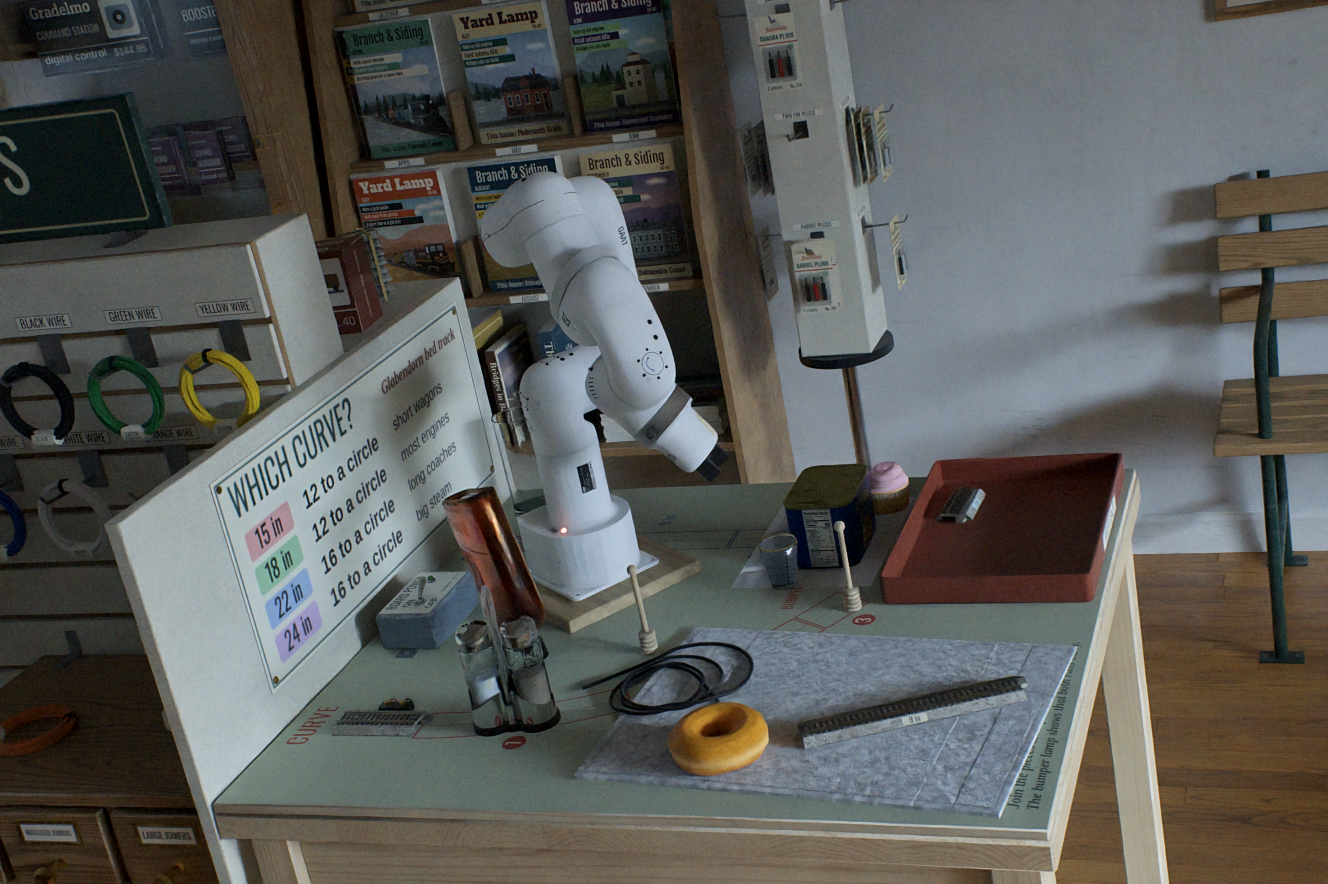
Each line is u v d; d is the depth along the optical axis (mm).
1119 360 3770
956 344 3876
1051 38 3555
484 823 1795
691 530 2343
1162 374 3752
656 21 3619
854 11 3662
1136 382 3777
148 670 2298
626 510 2205
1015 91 3618
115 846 2047
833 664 1922
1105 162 3616
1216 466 3794
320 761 1952
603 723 1907
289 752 1985
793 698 1870
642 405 1936
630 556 2202
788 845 1679
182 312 2114
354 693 2089
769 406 3954
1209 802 3029
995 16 3573
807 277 3497
